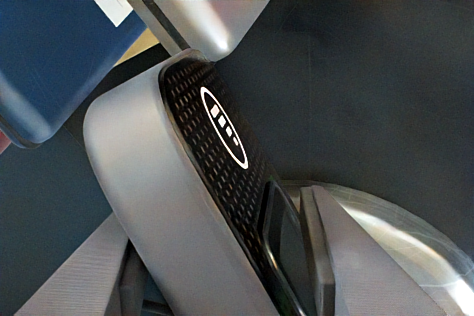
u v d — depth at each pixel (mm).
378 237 355
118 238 109
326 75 325
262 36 325
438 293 363
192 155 100
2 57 217
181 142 100
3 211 448
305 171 371
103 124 103
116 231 112
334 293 100
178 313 104
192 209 100
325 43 314
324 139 351
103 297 93
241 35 175
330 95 332
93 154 102
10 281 442
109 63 246
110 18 249
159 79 105
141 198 101
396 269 98
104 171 101
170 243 102
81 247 107
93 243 108
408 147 334
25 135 224
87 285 96
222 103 137
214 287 103
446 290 360
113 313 95
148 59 363
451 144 323
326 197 124
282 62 330
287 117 351
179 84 112
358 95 325
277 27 318
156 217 101
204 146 108
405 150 335
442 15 283
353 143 345
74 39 237
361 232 110
